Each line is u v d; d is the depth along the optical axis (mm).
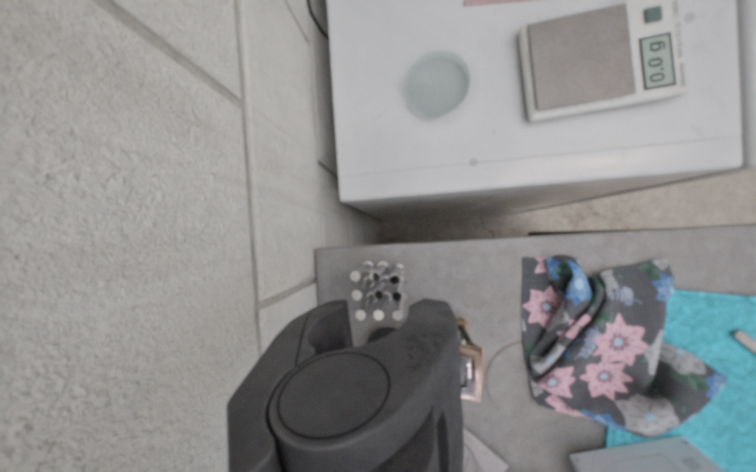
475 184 367
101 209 132
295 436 71
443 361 99
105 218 134
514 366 355
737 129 318
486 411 362
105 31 139
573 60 323
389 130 384
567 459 347
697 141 324
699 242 318
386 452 74
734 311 310
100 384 127
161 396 157
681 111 326
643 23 315
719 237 315
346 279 390
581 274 311
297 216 356
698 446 319
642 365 307
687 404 287
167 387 161
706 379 292
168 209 169
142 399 146
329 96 541
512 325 354
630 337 309
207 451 188
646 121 332
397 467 73
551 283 344
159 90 167
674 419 288
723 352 313
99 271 130
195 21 199
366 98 388
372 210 567
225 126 226
